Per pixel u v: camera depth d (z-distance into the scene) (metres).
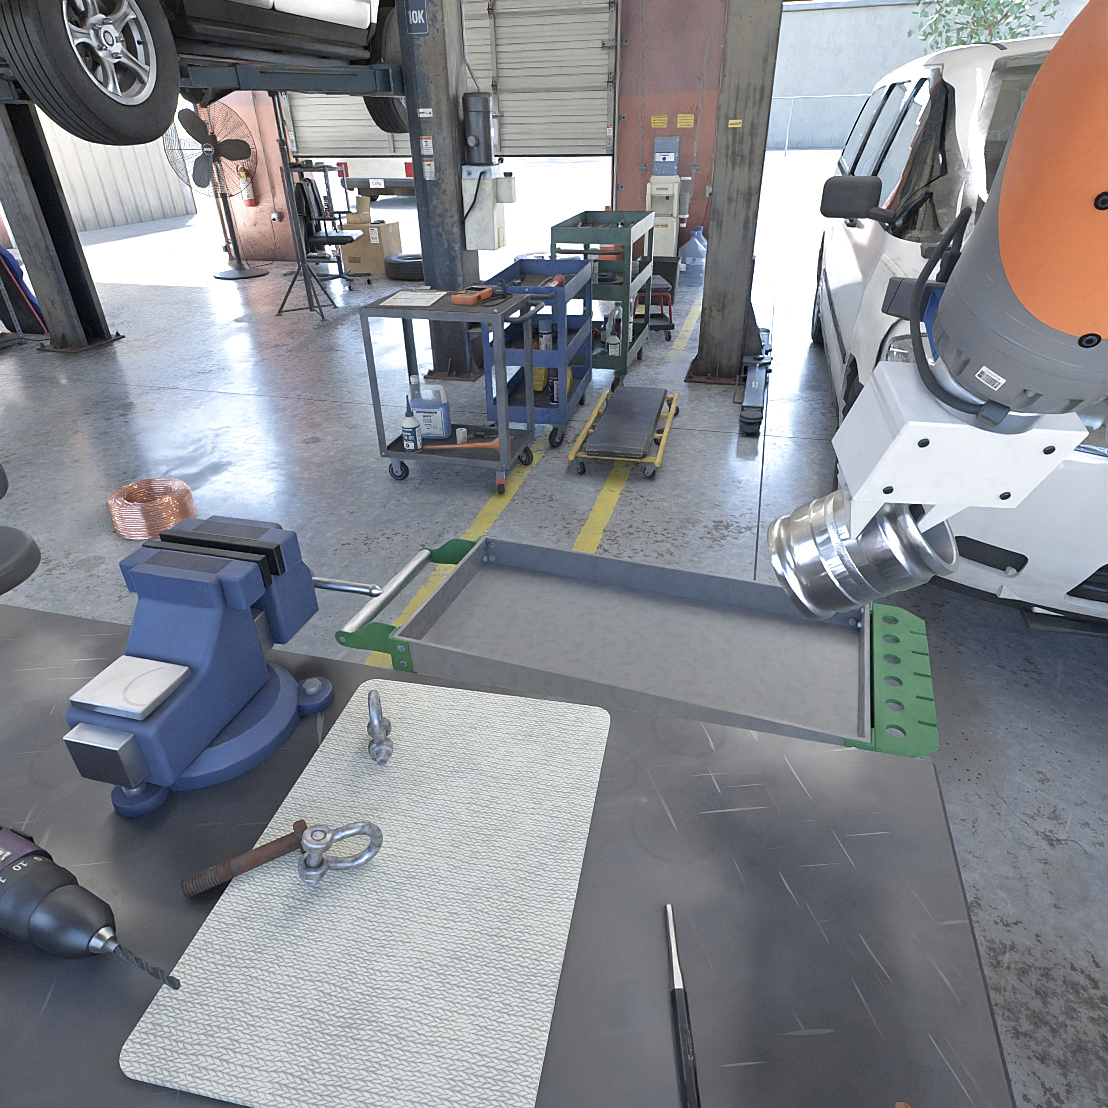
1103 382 0.354
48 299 5.500
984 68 2.770
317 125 8.223
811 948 0.525
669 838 0.606
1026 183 0.317
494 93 7.562
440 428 3.547
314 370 5.097
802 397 4.439
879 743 0.933
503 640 1.214
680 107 7.270
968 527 1.989
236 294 7.420
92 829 0.625
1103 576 1.877
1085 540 1.838
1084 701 2.120
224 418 4.287
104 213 12.303
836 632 1.218
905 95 3.449
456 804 0.635
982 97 2.690
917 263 2.427
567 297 3.476
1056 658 2.287
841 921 0.542
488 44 7.410
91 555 2.936
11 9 2.623
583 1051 0.470
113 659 0.824
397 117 5.103
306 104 8.151
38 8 2.621
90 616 2.570
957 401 0.402
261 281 8.017
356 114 8.062
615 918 0.547
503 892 0.562
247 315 6.597
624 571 1.333
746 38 3.859
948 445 0.421
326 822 0.621
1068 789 1.847
